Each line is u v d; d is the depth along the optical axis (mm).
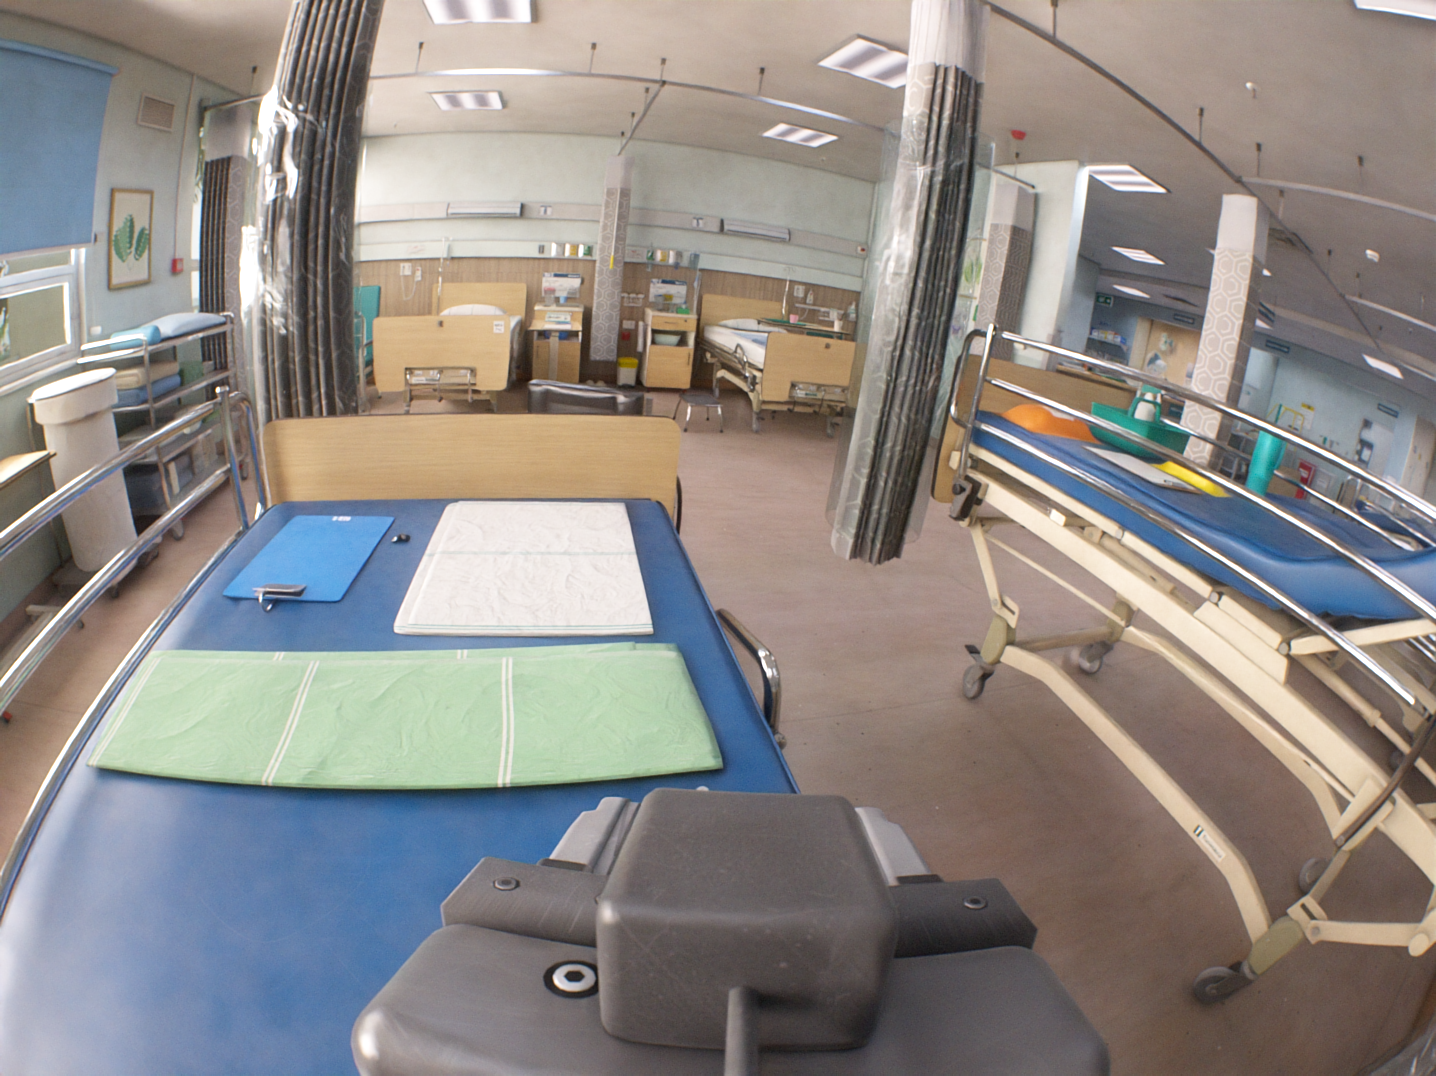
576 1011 56
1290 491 2607
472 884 84
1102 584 2930
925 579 2744
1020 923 72
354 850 433
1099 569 1287
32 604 1390
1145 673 2121
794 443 4729
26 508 1358
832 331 5171
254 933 321
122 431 2109
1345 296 2317
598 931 52
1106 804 1445
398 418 1149
